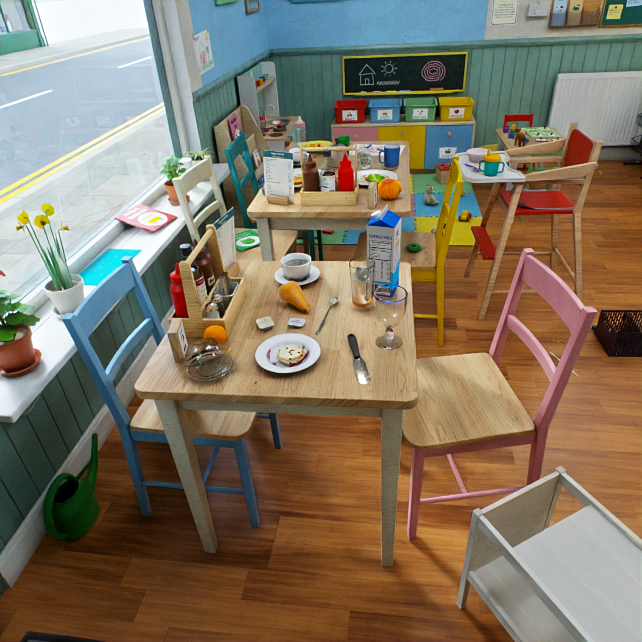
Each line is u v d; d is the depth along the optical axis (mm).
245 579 1634
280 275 1695
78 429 2002
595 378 2338
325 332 1440
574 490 1351
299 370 1277
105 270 2083
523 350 2534
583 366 2411
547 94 4639
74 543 1770
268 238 2319
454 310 2861
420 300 2965
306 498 1876
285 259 1692
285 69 4798
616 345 2524
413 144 4641
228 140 3341
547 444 2031
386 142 3022
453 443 1478
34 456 1758
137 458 1694
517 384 2330
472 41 4476
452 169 2431
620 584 1139
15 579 1664
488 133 4884
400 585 1593
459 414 1562
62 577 1670
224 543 1742
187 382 1288
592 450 1995
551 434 2073
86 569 1689
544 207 2548
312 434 2138
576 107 4580
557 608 1097
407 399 1198
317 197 2221
